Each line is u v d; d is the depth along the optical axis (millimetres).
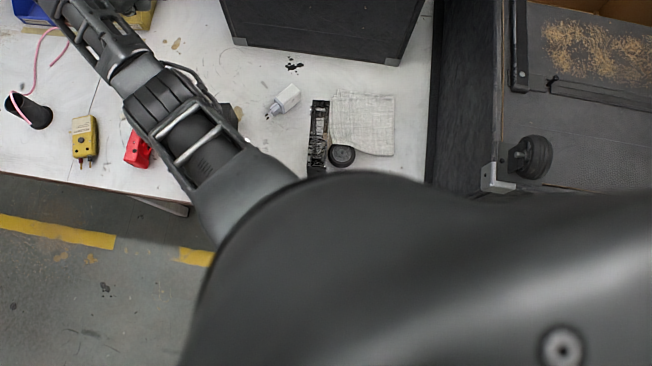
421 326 75
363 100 885
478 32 659
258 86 897
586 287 75
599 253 78
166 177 841
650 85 564
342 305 85
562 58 573
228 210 283
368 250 98
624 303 74
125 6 601
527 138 489
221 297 111
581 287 75
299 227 112
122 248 1584
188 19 943
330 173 163
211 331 105
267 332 90
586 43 581
